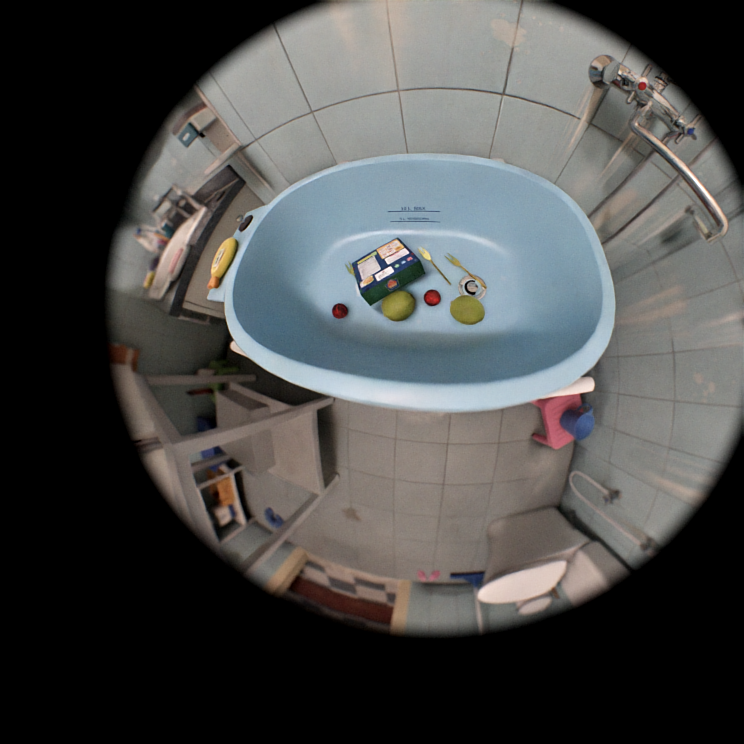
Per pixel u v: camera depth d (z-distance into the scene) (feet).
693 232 0.648
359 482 2.298
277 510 1.760
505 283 1.234
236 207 0.946
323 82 0.406
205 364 2.229
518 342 0.970
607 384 2.057
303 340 0.868
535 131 0.718
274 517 1.643
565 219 0.762
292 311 1.036
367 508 2.095
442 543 1.790
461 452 2.517
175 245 0.808
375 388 0.479
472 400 0.466
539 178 0.752
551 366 0.502
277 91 0.342
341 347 0.995
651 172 0.557
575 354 0.499
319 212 1.061
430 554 1.660
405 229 1.349
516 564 0.793
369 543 1.730
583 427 1.737
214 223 0.753
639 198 0.835
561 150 0.788
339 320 1.183
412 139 0.911
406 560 1.568
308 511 1.223
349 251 1.347
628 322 1.815
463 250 1.325
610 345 2.154
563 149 0.775
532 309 1.062
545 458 2.365
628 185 0.787
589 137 0.603
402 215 1.242
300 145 0.802
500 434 2.589
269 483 2.030
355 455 2.482
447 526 1.968
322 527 1.779
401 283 1.054
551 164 0.930
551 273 0.943
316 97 0.487
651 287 1.395
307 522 1.775
